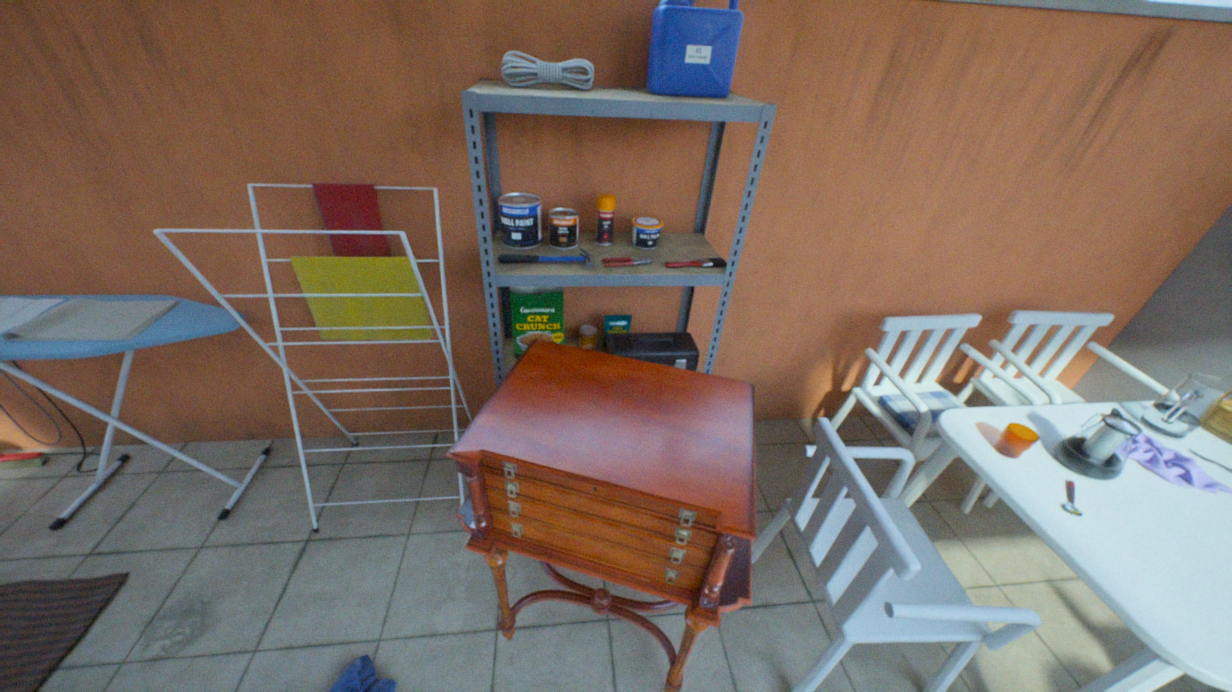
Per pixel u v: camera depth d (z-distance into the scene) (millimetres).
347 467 2115
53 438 2089
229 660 1457
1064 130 1731
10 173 1455
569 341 2011
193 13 1273
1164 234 2063
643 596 1690
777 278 1987
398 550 1791
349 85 1410
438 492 2025
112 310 1537
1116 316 2335
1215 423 1520
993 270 2082
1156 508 1261
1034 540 1971
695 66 1251
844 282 2036
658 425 1009
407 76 1412
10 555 1701
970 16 1475
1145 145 1801
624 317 1904
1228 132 1805
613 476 885
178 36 1299
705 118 1204
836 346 2256
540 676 1463
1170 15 1517
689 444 966
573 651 1527
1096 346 2093
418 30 1348
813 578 1780
